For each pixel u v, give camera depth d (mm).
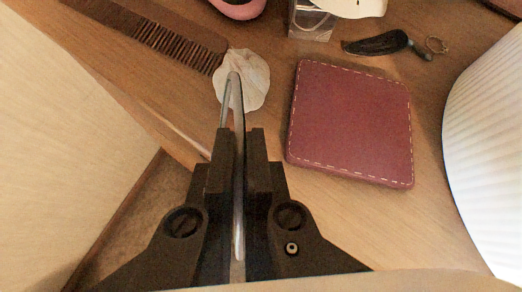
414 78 284
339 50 285
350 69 261
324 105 242
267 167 84
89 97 546
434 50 303
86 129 579
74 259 768
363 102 248
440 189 240
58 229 642
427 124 264
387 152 232
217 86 218
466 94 241
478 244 219
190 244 60
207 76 253
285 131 242
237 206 107
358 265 64
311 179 228
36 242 591
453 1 339
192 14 279
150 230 914
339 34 294
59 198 597
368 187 232
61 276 744
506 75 197
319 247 61
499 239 198
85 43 250
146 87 241
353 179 231
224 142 96
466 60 303
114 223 884
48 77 443
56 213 610
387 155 231
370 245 214
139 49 255
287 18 293
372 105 248
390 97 254
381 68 283
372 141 234
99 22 260
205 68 252
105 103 598
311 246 61
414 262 213
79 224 714
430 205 233
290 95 257
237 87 118
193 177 91
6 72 379
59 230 647
